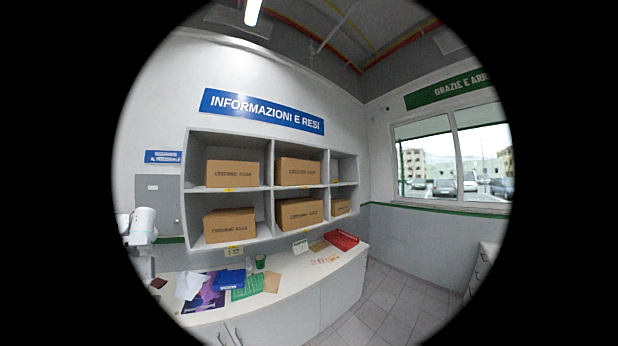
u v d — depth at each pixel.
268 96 0.952
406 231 1.350
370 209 1.903
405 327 0.548
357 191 1.177
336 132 1.462
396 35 1.194
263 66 0.914
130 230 0.180
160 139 0.477
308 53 1.267
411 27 0.959
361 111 1.920
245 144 0.732
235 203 0.777
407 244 1.306
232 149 0.782
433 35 0.762
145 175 0.381
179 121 0.551
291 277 0.653
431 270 0.958
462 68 0.626
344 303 0.814
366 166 1.867
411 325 0.544
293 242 1.033
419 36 0.889
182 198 0.384
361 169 1.766
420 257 1.119
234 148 0.790
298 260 0.842
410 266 1.201
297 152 1.037
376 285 1.181
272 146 0.660
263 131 0.926
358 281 0.940
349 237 1.184
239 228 0.558
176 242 0.501
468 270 0.605
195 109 0.612
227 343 0.266
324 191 0.956
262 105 0.915
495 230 0.480
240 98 0.803
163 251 0.433
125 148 0.319
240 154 0.816
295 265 0.779
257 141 0.688
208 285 0.456
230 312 0.339
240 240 0.554
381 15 0.936
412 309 0.706
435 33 0.728
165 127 0.493
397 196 1.579
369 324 0.684
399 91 1.379
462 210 0.790
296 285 0.585
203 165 0.639
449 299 0.615
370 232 1.860
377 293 1.051
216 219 0.499
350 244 1.058
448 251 0.852
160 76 0.412
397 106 1.473
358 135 1.779
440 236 0.969
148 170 0.429
